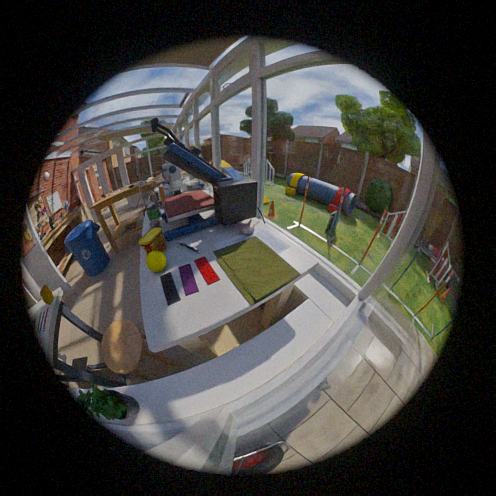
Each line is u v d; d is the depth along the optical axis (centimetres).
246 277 39.3
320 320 47.1
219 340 75.4
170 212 50.1
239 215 54.8
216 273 40.8
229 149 608.0
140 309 108.4
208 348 49.1
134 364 38.5
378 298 109.0
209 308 32.3
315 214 268.9
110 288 122.3
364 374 55.8
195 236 56.4
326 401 49.4
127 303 111.1
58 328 21.2
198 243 52.6
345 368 65.9
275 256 45.6
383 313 93.6
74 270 137.7
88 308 94.4
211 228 61.0
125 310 104.6
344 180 372.0
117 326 50.9
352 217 276.8
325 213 278.0
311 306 52.5
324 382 56.2
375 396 34.9
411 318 74.6
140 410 17.6
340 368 67.2
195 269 42.2
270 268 41.8
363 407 32.4
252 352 39.9
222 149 593.9
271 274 40.0
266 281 38.1
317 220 246.8
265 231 58.7
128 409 13.2
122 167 268.4
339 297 54.3
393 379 37.3
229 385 31.1
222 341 75.0
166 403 23.0
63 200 137.2
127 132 190.3
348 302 51.6
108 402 8.8
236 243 51.8
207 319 30.0
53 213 102.4
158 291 35.3
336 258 163.0
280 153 558.6
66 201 140.5
